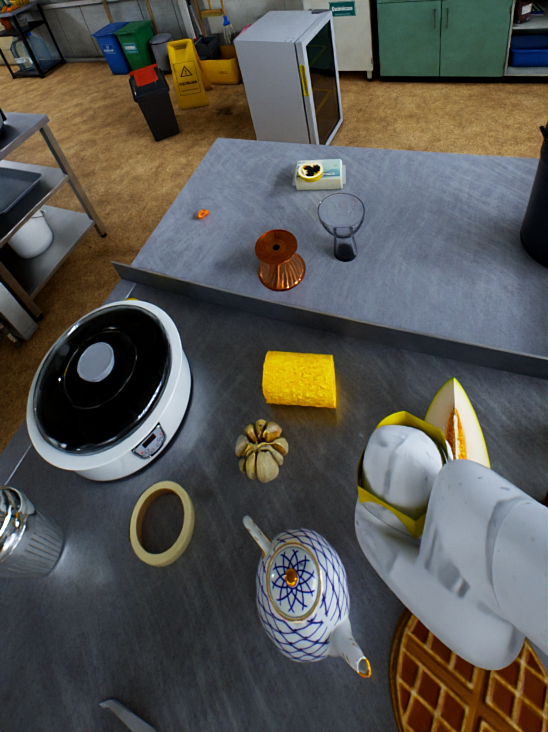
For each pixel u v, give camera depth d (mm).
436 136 2611
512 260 858
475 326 759
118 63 4465
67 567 565
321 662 449
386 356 748
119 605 522
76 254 2339
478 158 1144
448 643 271
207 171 1343
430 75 3071
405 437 393
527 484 550
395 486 365
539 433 597
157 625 500
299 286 916
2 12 4611
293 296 898
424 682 403
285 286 918
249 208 1161
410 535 349
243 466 619
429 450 385
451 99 2923
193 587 527
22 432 744
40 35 5289
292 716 418
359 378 725
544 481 549
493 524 278
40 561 539
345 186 1160
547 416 613
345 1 3029
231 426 697
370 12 3055
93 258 2289
